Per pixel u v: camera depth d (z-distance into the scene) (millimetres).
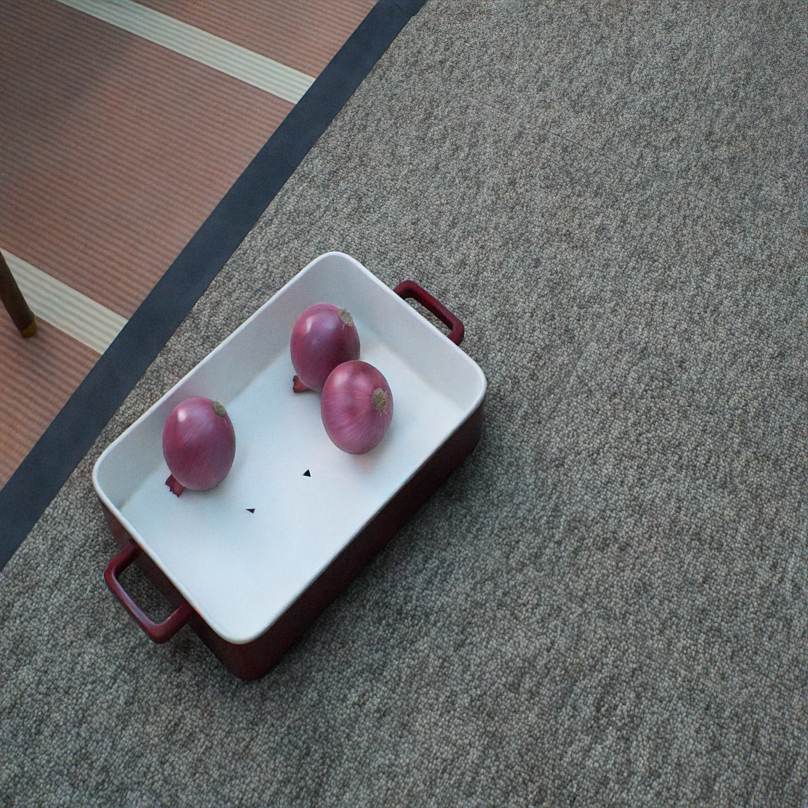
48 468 1331
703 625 1213
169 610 1238
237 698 1184
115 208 1541
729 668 1186
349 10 1743
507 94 1644
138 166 1581
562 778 1132
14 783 1139
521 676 1190
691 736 1150
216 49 1705
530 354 1403
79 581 1258
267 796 1130
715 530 1271
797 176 1551
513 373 1389
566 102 1633
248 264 1489
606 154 1578
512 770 1138
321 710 1176
